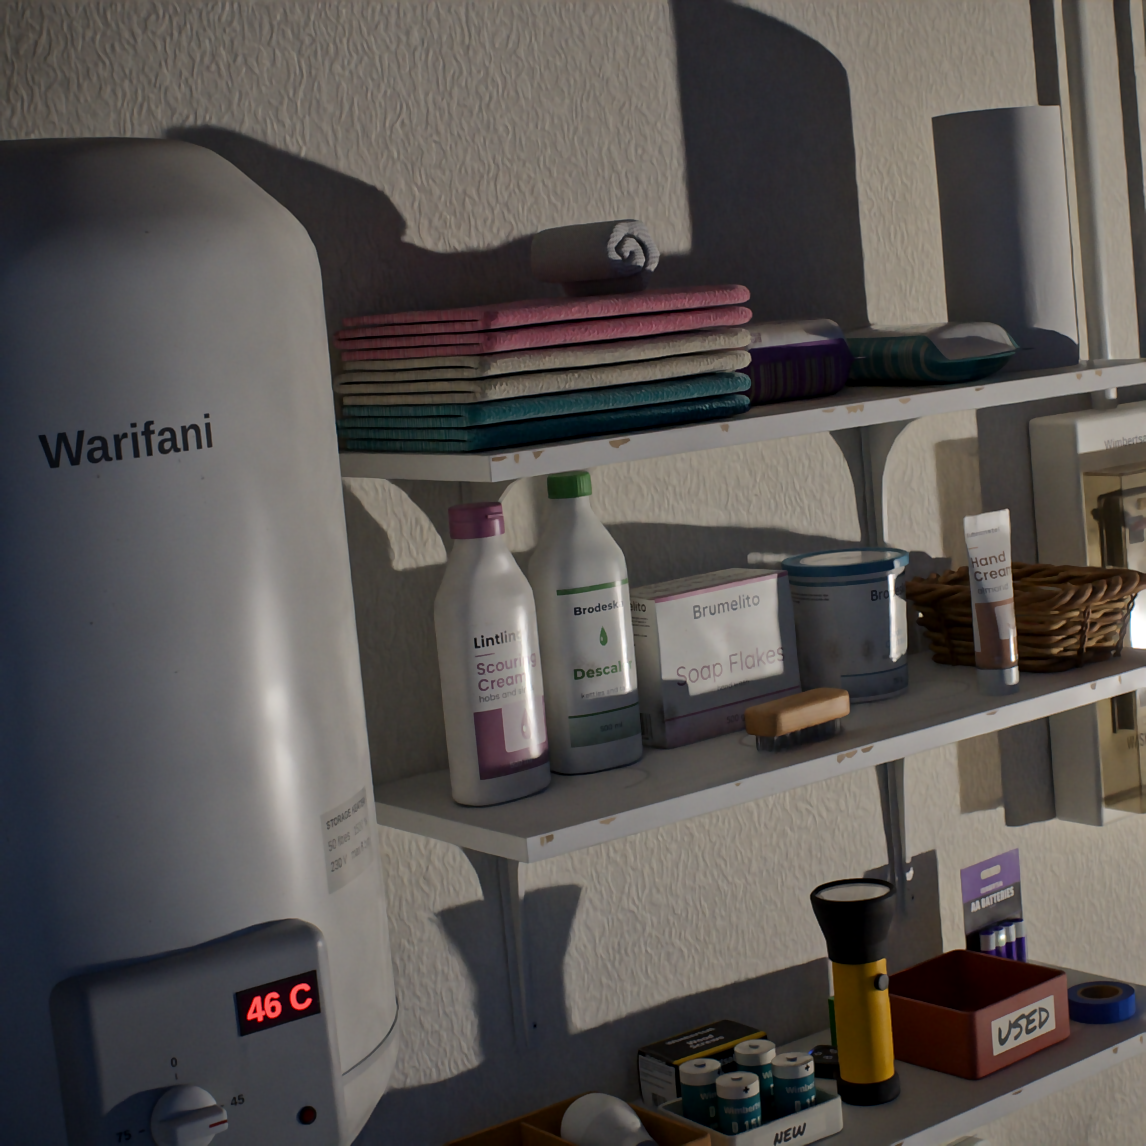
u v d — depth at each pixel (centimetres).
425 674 173.8
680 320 161.4
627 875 186.7
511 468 149.3
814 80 198.7
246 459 117.2
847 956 180.3
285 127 165.3
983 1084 183.7
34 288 108.9
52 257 109.5
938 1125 176.1
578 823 153.4
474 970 177.0
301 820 120.2
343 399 164.6
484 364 150.4
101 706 111.2
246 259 117.9
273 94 164.6
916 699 185.9
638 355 158.6
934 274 208.5
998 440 214.4
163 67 158.9
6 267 108.4
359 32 169.1
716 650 177.8
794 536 197.9
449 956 175.5
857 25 201.9
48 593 109.8
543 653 168.3
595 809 157.1
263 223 120.9
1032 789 218.2
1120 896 227.1
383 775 171.5
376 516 170.8
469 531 160.0
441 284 174.2
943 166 194.1
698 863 191.5
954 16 209.8
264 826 117.7
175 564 113.5
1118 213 225.2
